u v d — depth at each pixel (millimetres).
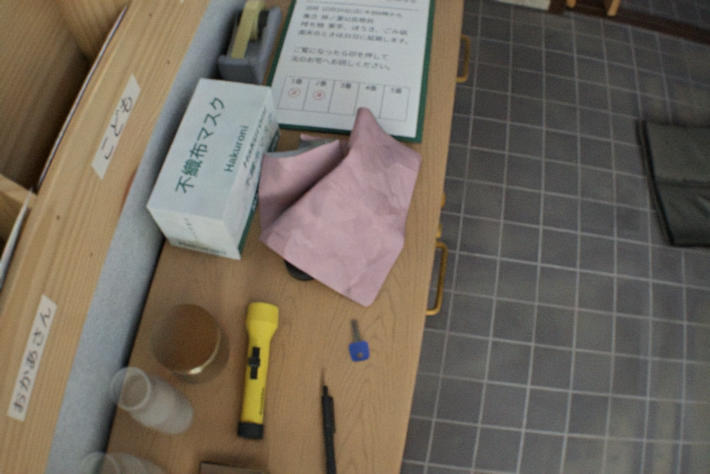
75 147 388
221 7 866
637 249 1667
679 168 1736
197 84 834
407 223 777
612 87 1937
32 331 360
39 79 452
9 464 334
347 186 719
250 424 641
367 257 745
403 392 682
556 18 2082
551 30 2054
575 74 1962
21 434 350
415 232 772
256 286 745
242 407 658
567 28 2059
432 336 1578
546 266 1656
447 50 906
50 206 368
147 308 734
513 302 1612
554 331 1570
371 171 735
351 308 729
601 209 1729
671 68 1978
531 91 1928
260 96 743
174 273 755
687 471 1369
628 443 1420
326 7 947
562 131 1857
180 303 737
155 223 770
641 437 1424
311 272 726
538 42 2026
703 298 1589
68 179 386
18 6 400
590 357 1533
